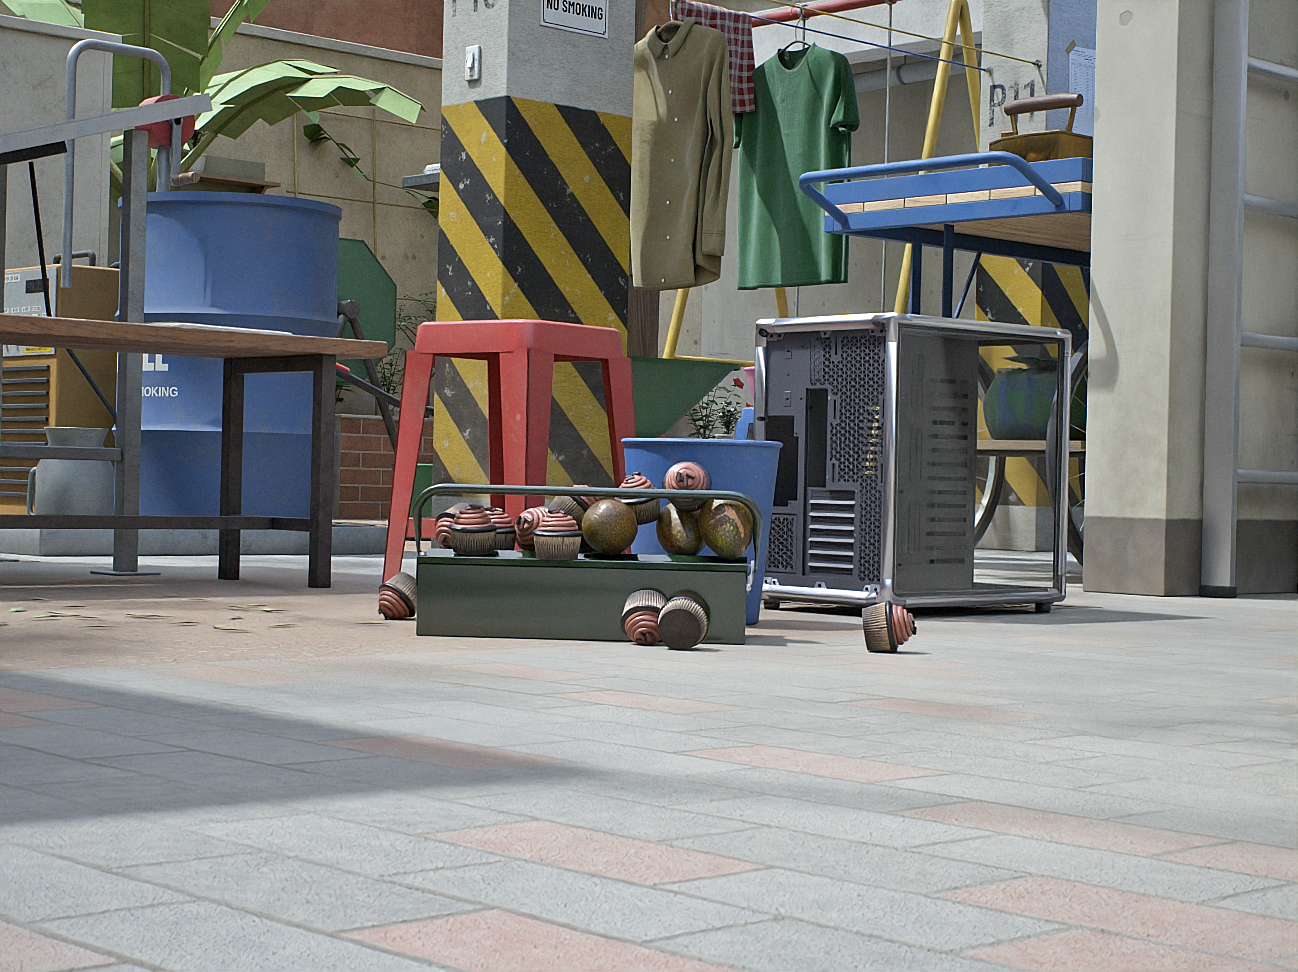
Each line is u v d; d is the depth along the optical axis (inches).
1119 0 178.85
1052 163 183.42
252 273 216.69
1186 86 175.64
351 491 390.00
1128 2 178.21
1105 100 179.67
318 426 157.12
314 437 157.45
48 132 163.21
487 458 229.13
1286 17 185.45
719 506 115.42
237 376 165.89
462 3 233.48
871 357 138.12
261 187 398.65
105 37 267.45
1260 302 183.52
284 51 406.84
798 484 142.66
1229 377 175.44
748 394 491.04
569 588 112.99
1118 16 178.89
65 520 150.11
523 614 113.09
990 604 143.24
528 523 116.43
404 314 410.00
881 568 136.51
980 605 155.63
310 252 220.80
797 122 257.93
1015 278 292.75
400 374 426.07
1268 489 184.86
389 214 423.62
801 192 257.45
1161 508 175.13
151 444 217.32
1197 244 177.08
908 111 526.16
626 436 140.04
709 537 115.32
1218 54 176.67
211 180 392.50
